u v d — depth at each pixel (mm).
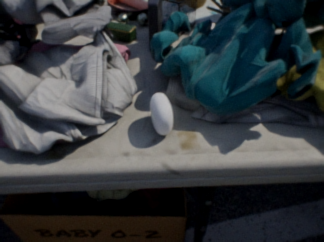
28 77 381
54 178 335
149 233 735
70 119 326
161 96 351
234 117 386
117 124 386
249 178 346
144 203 838
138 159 339
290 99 373
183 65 376
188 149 348
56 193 840
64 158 344
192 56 378
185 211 676
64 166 335
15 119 341
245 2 404
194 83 367
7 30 378
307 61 301
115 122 390
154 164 333
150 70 486
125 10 636
